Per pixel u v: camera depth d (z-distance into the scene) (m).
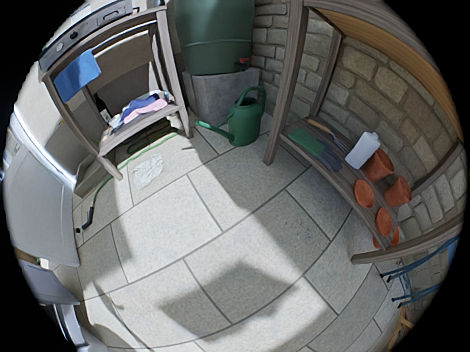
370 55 0.170
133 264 0.414
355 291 0.303
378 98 0.267
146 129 0.891
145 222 0.529
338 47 0.247
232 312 0.338
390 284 0.225
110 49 0.286
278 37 0.450
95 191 0.609
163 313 0.308
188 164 0.704
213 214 0.560
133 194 0.606
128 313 0.260
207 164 0.702
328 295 0.333
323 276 0.389
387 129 0.299
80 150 0.578
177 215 0.555
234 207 0.577
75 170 0.610
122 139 0.505
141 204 0.577
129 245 0.460
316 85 0.512
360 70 0.261
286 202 0.584
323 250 0.454
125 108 0.628
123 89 0.584
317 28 0.257
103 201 0.573
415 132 0.156
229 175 0.664
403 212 0.303
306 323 0.273
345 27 0.108
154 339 0.205
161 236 0.500
